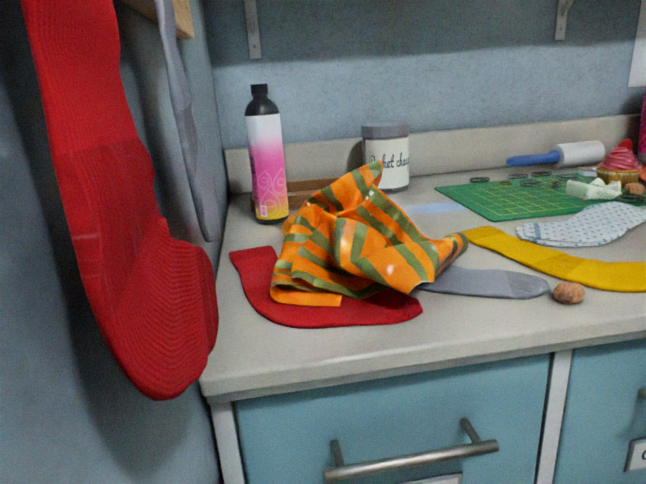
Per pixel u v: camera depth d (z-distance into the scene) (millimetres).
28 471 115
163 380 138
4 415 108
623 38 949
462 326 385
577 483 482
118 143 124
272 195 679
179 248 190
